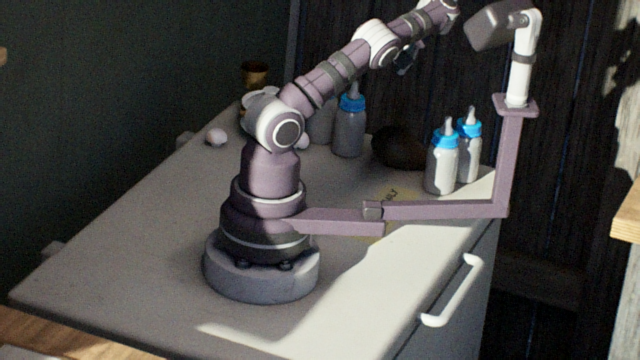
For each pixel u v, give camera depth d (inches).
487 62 131.50
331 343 90.70
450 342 106.92
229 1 121.48
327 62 91.92
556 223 135.04
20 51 94.54
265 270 93.30
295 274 93.26
